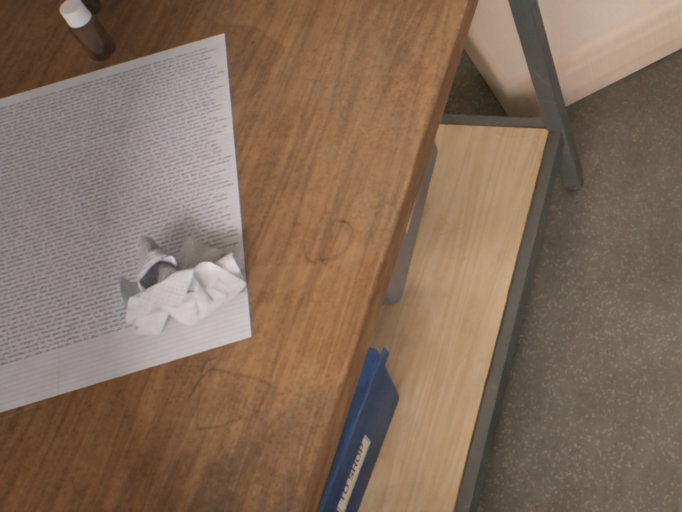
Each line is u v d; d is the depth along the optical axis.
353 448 1.827
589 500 2.058
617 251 2.345
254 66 1.553
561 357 2.227
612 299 2.283
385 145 1.440
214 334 1.318
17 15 1.683
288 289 1.339
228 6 1.627
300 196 1.414
